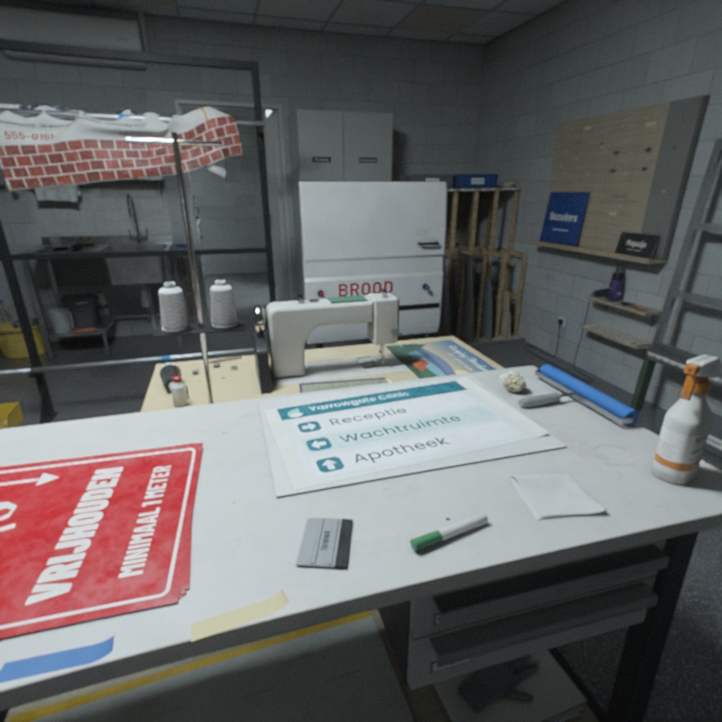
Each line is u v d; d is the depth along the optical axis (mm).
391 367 1675
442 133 4858
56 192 3961
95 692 1208
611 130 3254
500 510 786
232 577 654
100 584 642
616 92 3254
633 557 833
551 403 1169
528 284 4367
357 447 962
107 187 4199
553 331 4098
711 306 2767
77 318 4122
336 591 631
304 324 1526
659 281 3069
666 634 982
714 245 2718
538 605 840
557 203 3802
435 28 4159
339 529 735
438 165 4961
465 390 1229
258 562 679
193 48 4034
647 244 3041
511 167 4444
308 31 4223
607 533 736
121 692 1203
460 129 4896
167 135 2618
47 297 4372
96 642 567
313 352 1828
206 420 1088
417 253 3211
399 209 3085
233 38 4088
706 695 1408
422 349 1855
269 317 1490
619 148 3205
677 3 2811
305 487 836
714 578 1810
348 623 1376
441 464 905
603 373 3600
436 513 778
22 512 784
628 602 854
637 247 3108
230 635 582
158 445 985
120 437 1017
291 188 4629
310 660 1272
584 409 1138
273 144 4638
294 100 4375
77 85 3908
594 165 3421
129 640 568
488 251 4513
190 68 4075
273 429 1035
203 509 790
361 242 3077
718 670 1478
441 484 853
